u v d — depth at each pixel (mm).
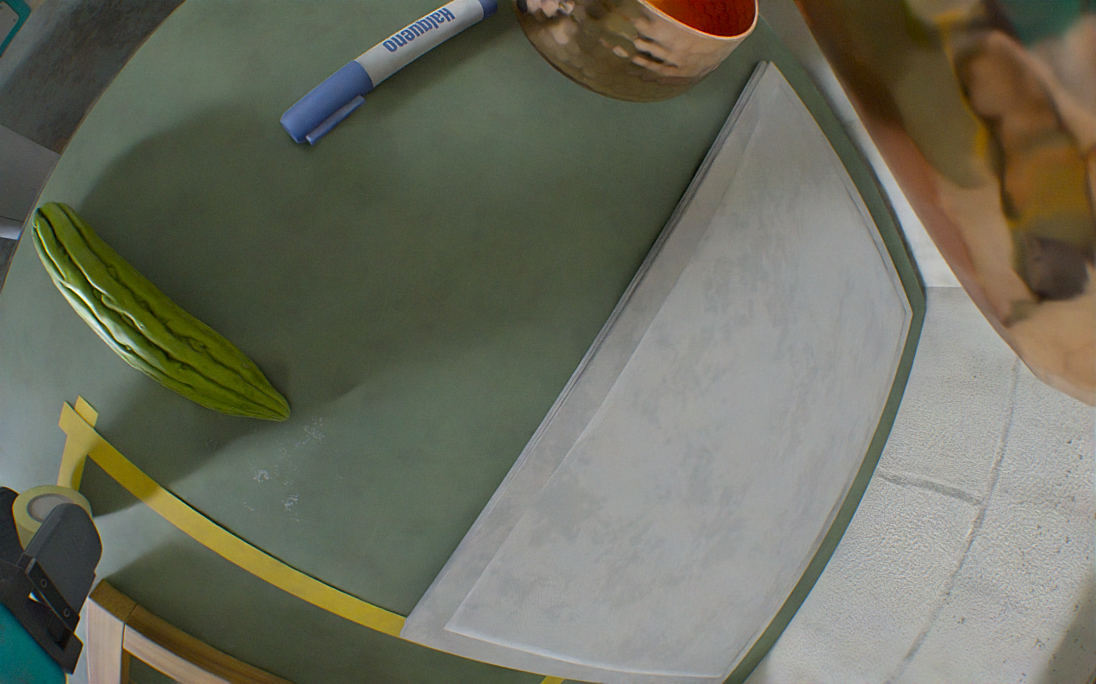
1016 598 156
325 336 183
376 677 200
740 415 261
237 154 157
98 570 129
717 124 257
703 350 243
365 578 196
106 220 131
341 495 190
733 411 258
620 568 237
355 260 185
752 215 252
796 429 289
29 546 64
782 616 354
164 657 127
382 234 189
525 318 218
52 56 437
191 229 153
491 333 212
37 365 115
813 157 279
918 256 425
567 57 184
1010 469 238
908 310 370
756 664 354
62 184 113
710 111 254
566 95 216
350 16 167
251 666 167
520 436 222
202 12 133
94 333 133
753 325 259
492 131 203
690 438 246
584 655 235
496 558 206
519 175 210
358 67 158
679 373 238
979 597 197
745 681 359
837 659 292
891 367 356
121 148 129
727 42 157
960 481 292
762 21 275
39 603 55
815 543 329
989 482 257
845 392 316
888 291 342
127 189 134
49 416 119
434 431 205
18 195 243
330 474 187
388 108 183
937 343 402
